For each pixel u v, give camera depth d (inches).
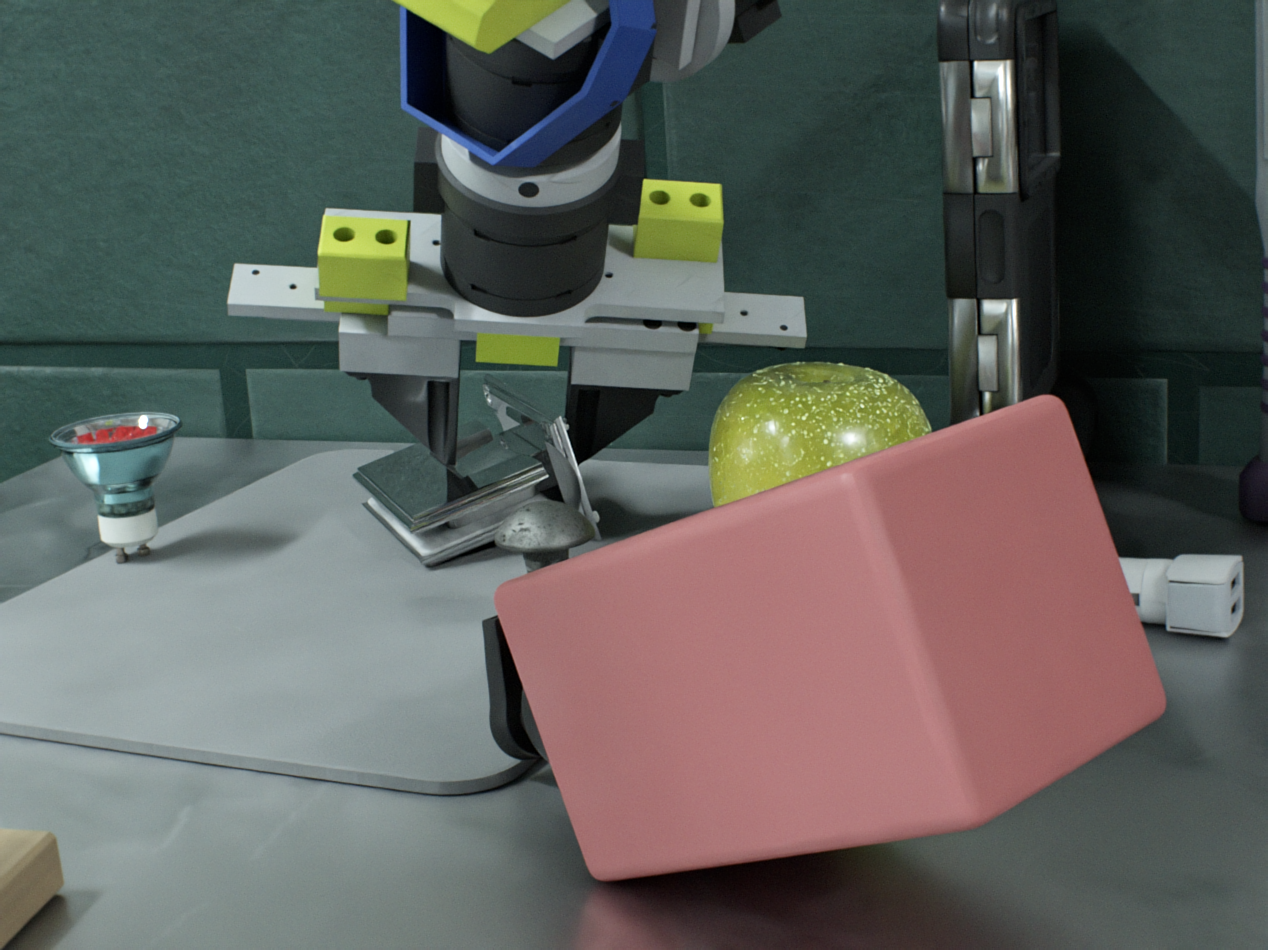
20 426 40.00
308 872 19.66
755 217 33.56
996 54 26.90
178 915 18.88
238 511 32.22
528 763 21.81
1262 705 22.11
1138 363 32.09
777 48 32.63
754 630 16.59
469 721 22.84
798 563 16.05
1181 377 31.91
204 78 36.35
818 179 33.01
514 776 21.55
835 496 15.60
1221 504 29.68
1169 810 19.70
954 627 15.76
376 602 27.24
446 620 26.33
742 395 26.89
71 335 38.92
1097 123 31.20
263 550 29.99
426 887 19.20
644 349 27.42
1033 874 18.61
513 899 18.85
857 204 32.90
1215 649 23.90
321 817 20.92
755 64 32.83
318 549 29.86
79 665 25.46
